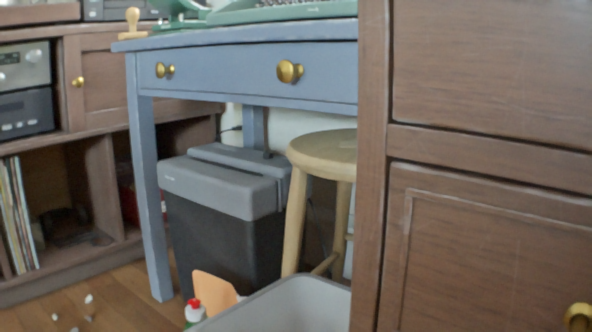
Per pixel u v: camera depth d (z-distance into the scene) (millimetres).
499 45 179
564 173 170
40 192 1346
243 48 667
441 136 210
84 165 1270
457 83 198
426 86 209
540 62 168
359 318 272
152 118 959
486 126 193
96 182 1226
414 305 241
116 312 1005
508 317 201
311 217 1233
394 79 221
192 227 936
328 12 562
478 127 196
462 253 214
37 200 1340
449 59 198
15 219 975
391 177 235
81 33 964
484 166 198
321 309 615
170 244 1387
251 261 830
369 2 219
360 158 246
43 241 1116
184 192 913
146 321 978
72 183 1391
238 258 851
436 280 228
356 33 497
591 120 157
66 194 1429
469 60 191
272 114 1273
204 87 752
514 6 169
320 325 621
